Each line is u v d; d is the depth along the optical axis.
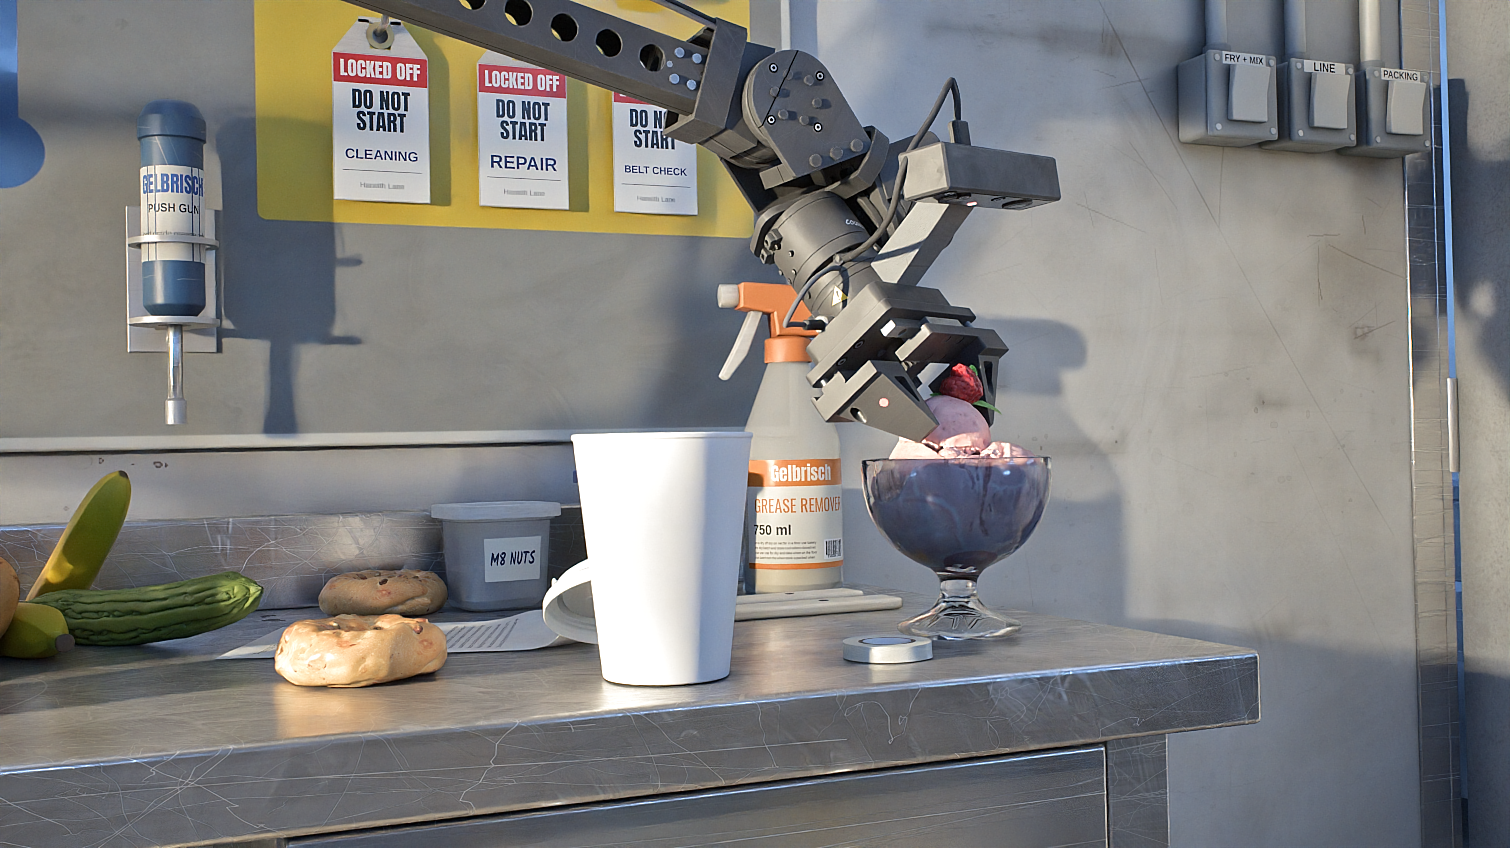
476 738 0.632
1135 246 1.446
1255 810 1.487
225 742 0.598
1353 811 1.537
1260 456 1.500
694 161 1.239
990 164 0.828
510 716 0.643
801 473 1.131
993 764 0.748
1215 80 1.423
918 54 1.356
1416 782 1.572
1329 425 1.536
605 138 1.220
